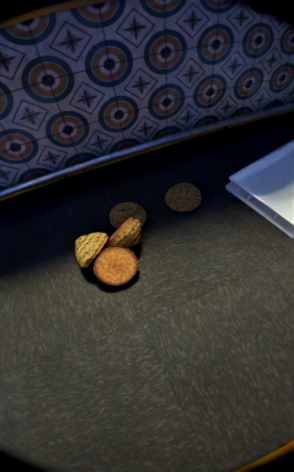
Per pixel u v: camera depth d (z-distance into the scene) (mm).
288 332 740
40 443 611
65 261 948
